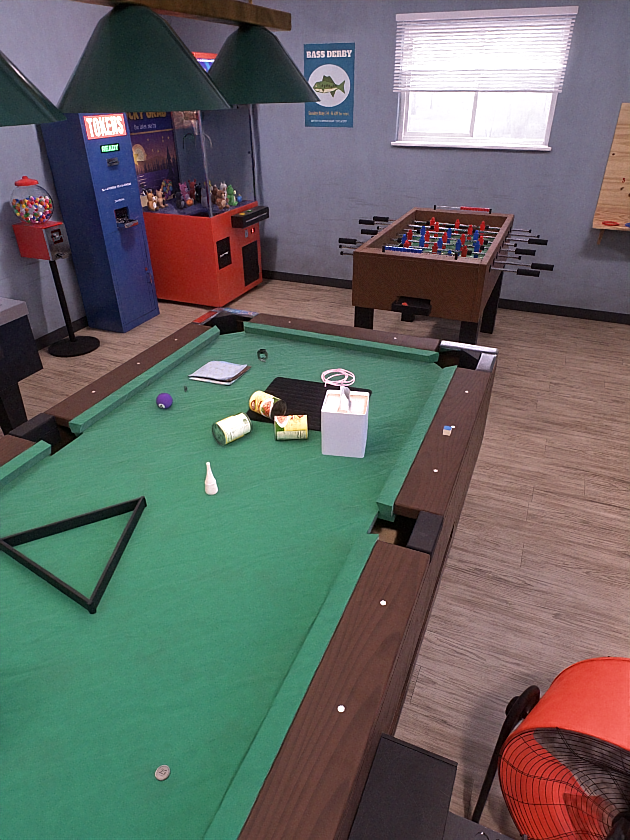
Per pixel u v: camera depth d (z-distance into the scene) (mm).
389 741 1050
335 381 2051
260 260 5306
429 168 4521
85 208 3959
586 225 4281
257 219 4857
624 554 2326
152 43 937
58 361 3999
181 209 4691
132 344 4248
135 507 1408
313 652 1038
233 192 4780
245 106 4853
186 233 4568
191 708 985
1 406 2771
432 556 1279
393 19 4097
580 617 2054
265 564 1280
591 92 3854
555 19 3764
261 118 4852
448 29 3938
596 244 4319
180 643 1100
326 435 1615
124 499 1484
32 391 3610
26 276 3941
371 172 4717
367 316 3381
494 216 3963
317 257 5310
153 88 925
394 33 4140
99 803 853
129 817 837
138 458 1647
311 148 4813
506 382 3665
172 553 1312
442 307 3114
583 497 2648
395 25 4111
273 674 1041
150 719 968
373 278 3189
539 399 3466
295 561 1288
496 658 1912
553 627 2018
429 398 1870
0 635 1118
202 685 1023
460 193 4524
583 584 2189
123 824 829
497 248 3280
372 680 986
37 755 915
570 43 3720
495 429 3172
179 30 4744
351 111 4531
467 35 3919
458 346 2222
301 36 4398
